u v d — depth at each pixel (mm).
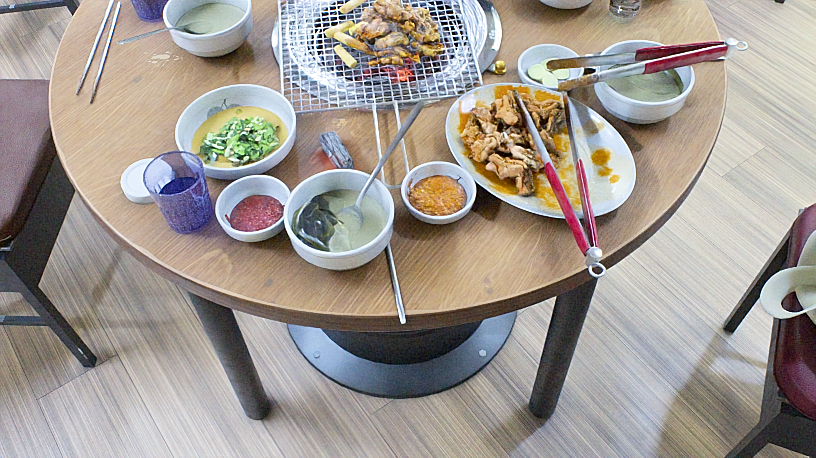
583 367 1603
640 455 1487
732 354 1613
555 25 1147
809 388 1074
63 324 1501
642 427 1521
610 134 981
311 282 878
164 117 1047
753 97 2079
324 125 1031
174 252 908
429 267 887
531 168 968
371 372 1577
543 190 945
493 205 941
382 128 1025
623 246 900
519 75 1057
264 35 1149
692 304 1689
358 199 888
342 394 1578
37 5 2101
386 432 1526
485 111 998
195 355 1641
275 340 1658
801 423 1112
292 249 907
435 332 1488
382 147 1004
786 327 1146
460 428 1528
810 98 2072
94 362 1629
